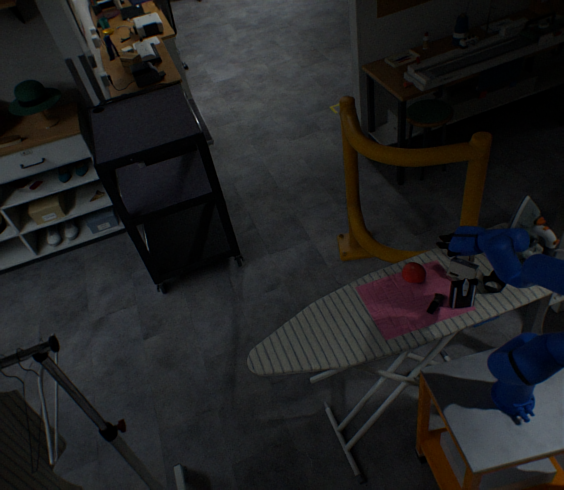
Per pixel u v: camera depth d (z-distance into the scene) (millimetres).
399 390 2097
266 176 3949
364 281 1878
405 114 3207
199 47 6074
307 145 4172
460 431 1579
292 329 1773
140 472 1674
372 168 3800
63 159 3152
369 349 1664
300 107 4648
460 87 3778
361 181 3708
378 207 3469
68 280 3446
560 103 4002
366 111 3727
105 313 3167
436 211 3347
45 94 3026
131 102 2905
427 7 3369
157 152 2512
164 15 5225
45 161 3123
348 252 3158
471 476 1522
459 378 1703
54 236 3608
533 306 2130
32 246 3542
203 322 2983
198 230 3306
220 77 5386
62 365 2930
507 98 3751
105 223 3612
